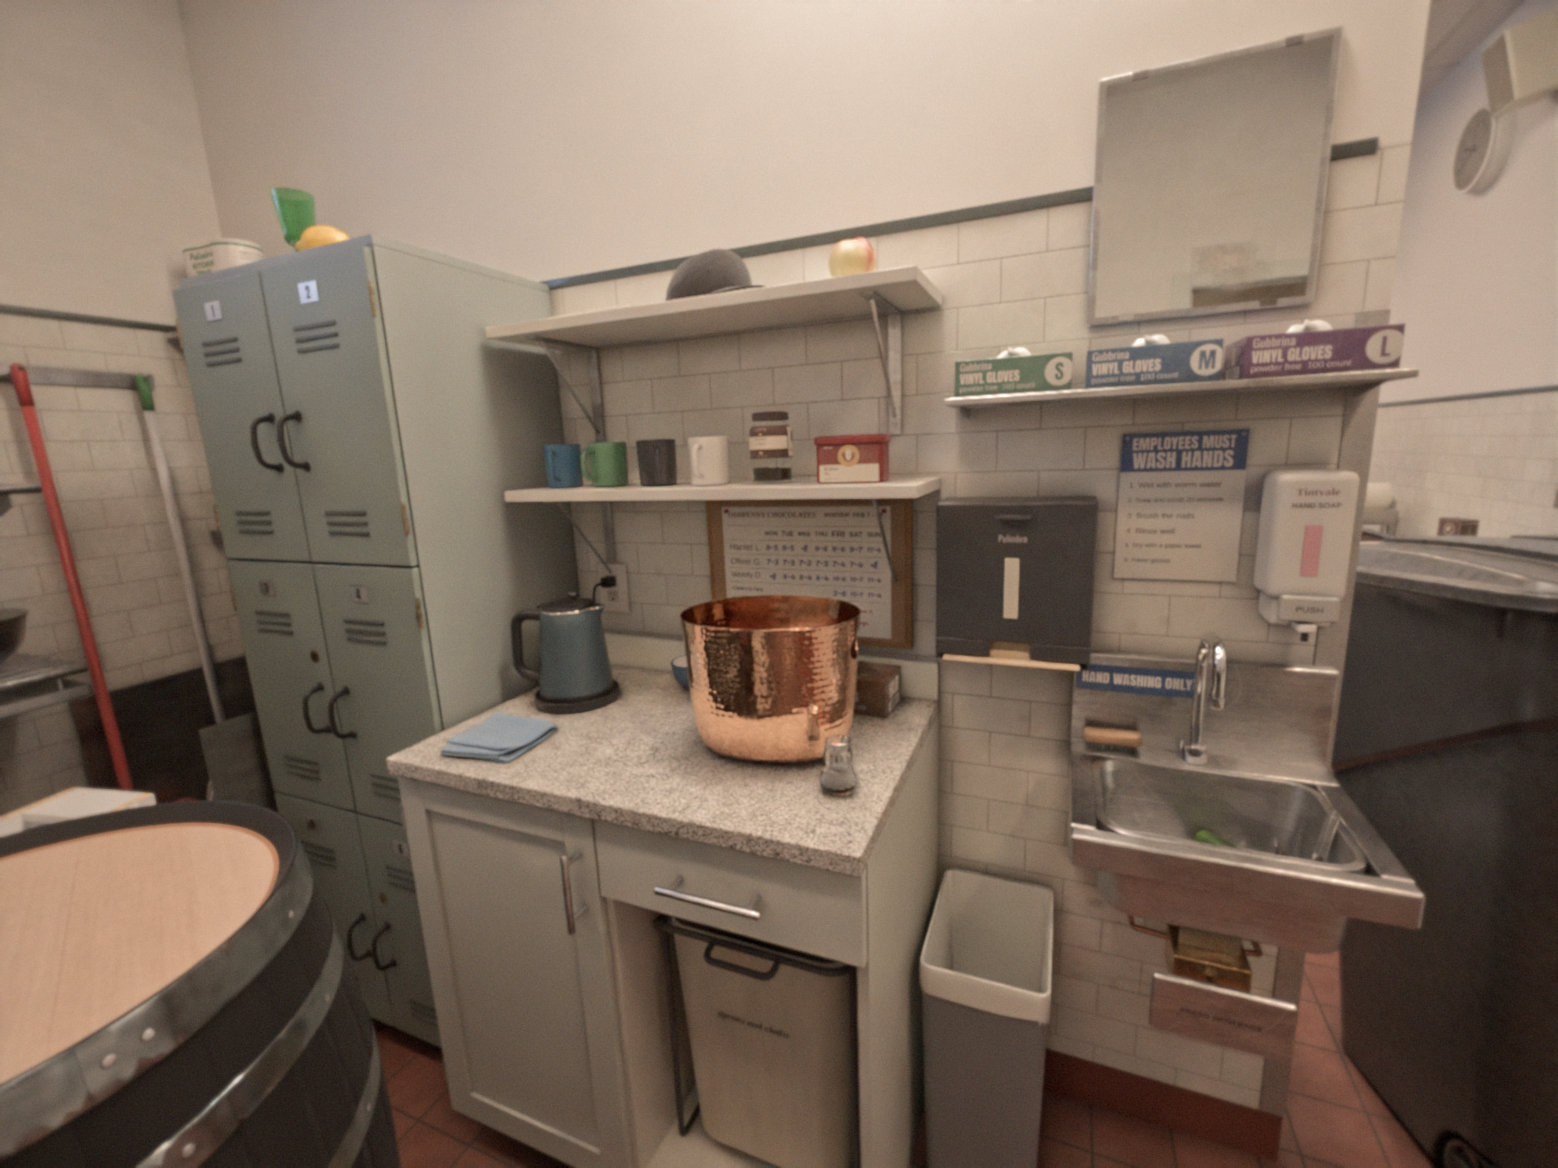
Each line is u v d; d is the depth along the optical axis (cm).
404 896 150.6
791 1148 119.1
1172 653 122.4
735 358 144.4
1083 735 128.3
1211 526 115.7
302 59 175.1
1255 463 111.9
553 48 146.7
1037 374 110.1
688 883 102.2
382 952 158.4
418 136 165.5
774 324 137.5
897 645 141.1
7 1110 54.0
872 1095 99.7
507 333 137.5
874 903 95.9
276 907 76.7
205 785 201.5
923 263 125.9
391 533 128.9
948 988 117.5
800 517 143.7
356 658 140.6
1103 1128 140.8
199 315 138.6
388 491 127.0
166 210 188.5
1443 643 117.6
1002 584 120.6
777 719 108.5
